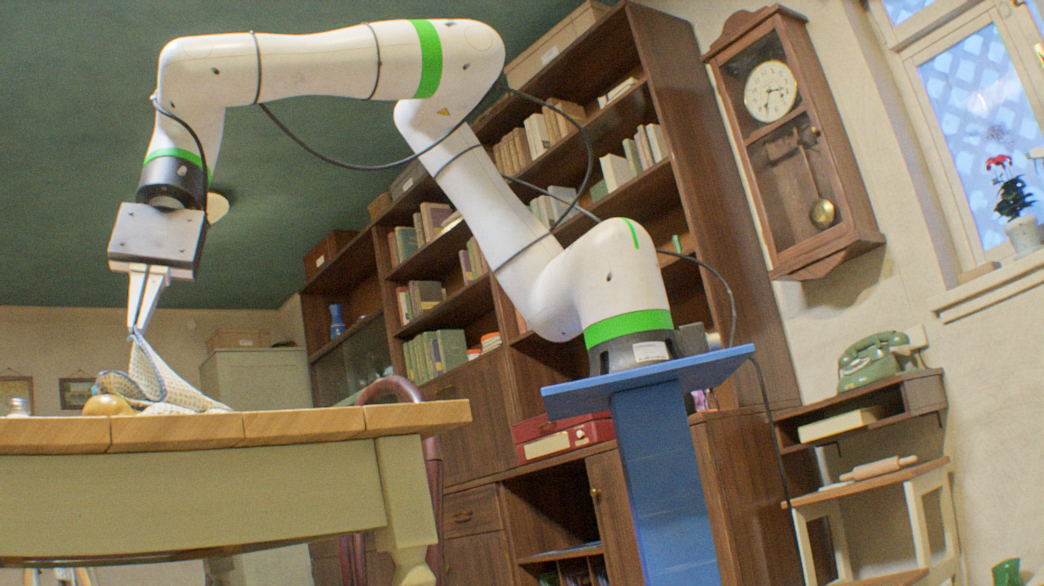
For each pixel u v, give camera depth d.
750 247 2.473
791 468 2.237
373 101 3.401
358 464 0.933
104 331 5.096
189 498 0.809
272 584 4.699
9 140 2.995
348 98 3.338
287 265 5.041
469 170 1.398
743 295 2.370
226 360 5.039
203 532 0.804
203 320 5.532
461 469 3.305
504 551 2.788
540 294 1.363
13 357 4.666
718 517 2.032
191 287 5.081
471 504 2.957
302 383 5.282
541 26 3.093
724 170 2.537
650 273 1.217
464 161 1.399
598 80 3.016
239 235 4.456
